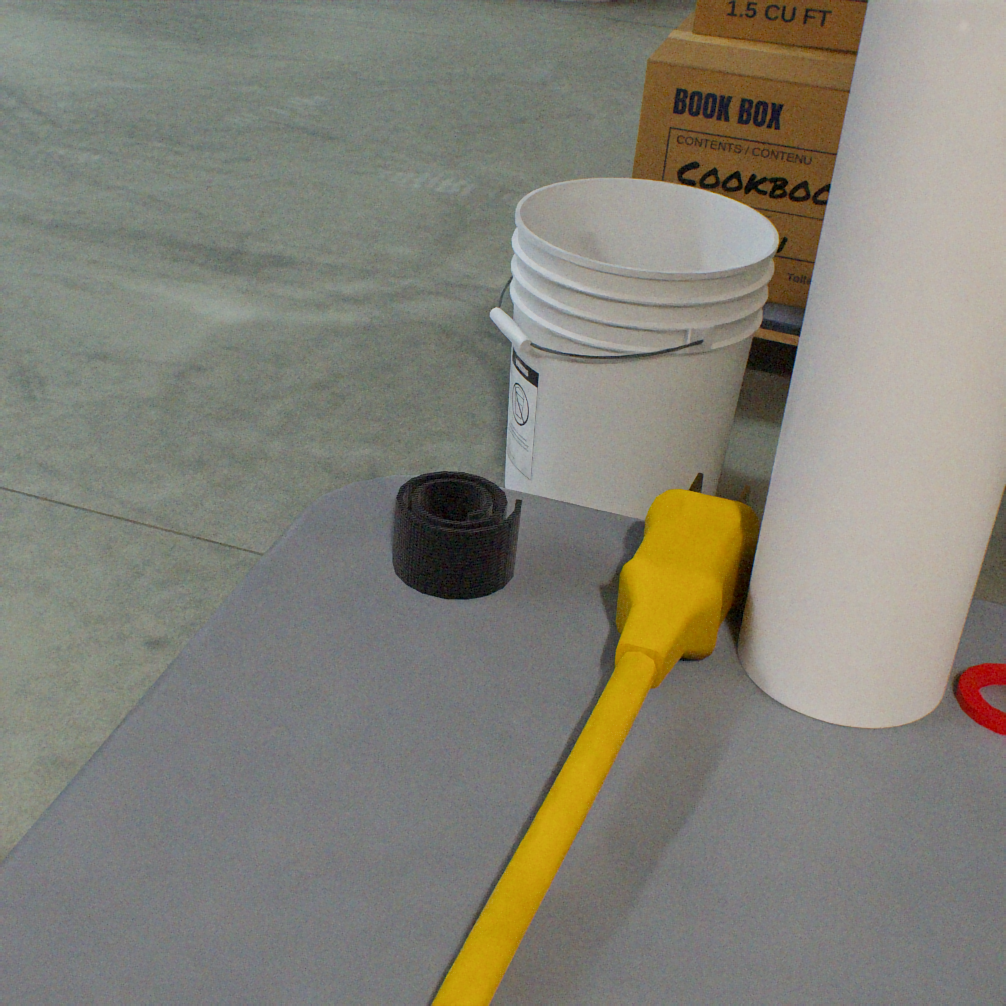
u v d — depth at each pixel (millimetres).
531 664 362
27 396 2035
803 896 302
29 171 2791
